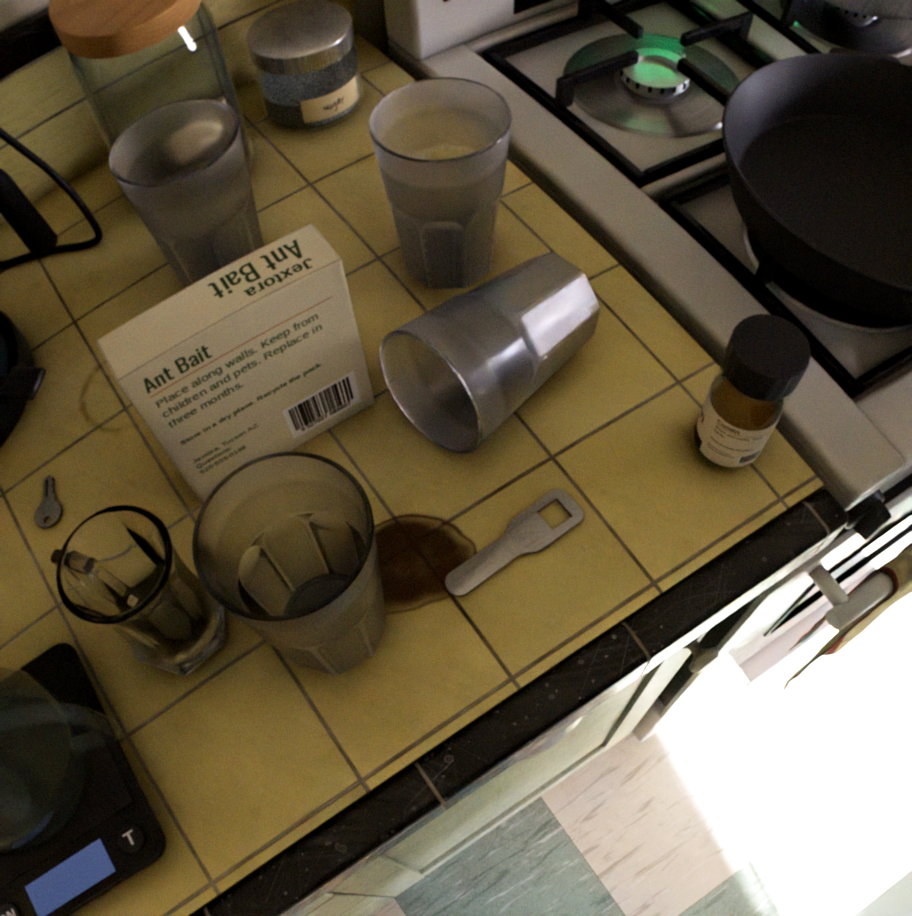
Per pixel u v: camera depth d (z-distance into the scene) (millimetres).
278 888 455
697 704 1409
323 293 400
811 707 1405
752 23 601
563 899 1346
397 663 481
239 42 550
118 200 564
